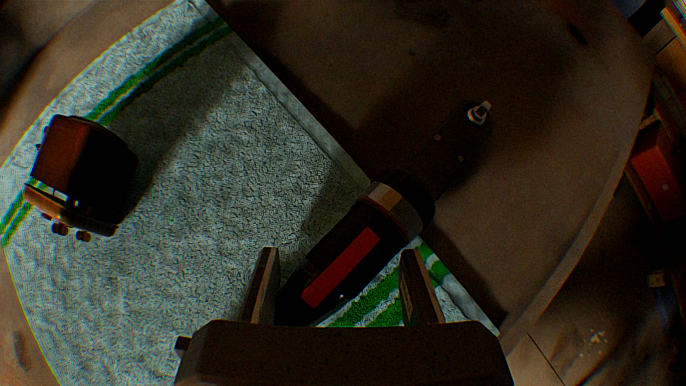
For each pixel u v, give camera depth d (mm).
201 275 172
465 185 206
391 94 218
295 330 96
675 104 941
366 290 179
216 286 172
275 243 181
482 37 244
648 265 1159
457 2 254
